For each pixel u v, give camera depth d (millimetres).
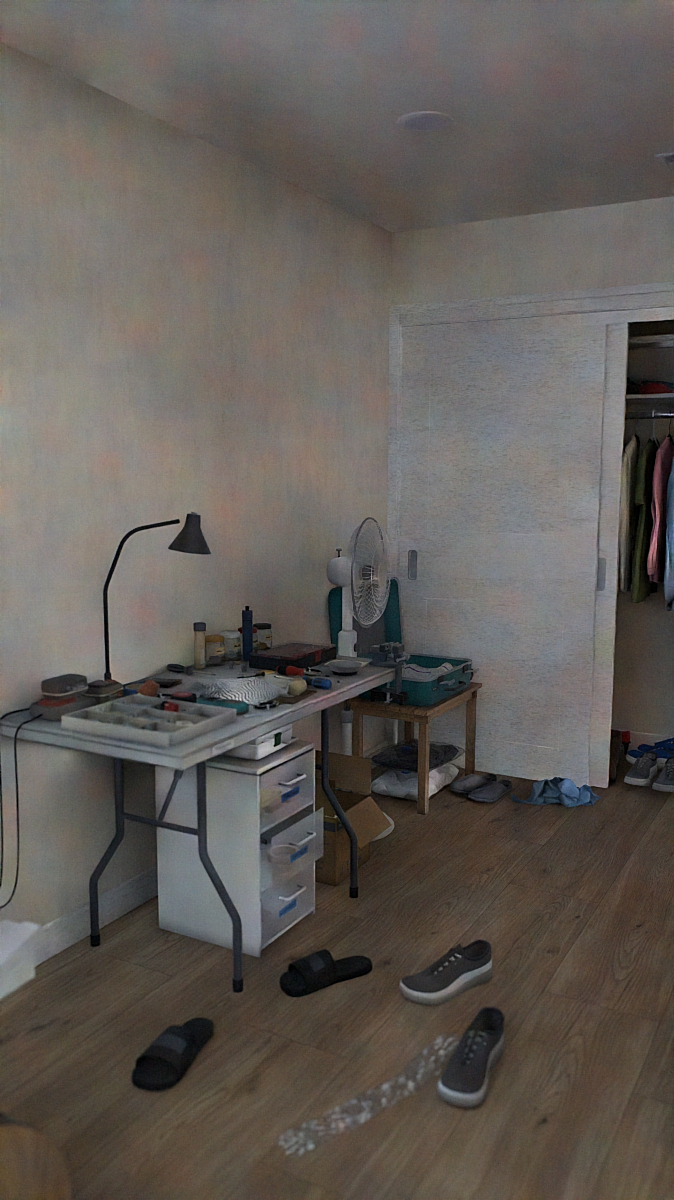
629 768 4530
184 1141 2008
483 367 4196
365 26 2307
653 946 2838
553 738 4252
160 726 2389
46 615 2666
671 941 2868
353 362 4092
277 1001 2538
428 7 2211
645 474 4138
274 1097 2150
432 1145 1999
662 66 2530
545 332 4047
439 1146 1996
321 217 3780
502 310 4100
